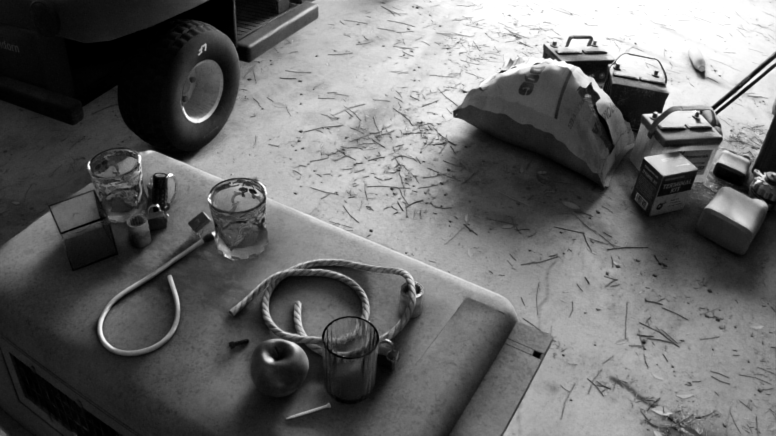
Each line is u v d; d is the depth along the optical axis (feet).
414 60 9.623
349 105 8.551
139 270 3.257
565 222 6.948
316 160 7.583
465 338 3.026
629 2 12.270
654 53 10.461
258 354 2.667
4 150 7.568
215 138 7.862
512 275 6.309
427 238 6.660
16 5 5.961
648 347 5.672
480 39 10.325
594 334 5.776
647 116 7.466
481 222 6.879
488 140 8.074
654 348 5.664
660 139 7.194
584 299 6.101
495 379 2.962
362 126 8.179
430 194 7.203
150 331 2.966
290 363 2.639
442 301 3.192
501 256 6.505
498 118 7.746
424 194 7.198
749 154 8.252
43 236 3.413
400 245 6.565
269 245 3.439
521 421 5.070
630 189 7.462
